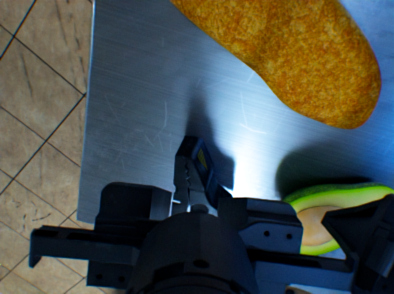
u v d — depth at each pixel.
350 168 0.340
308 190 0.328
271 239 0.189
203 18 0.244
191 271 0.120
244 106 0.325
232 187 0.375
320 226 0.321
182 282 0.114
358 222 0.247
